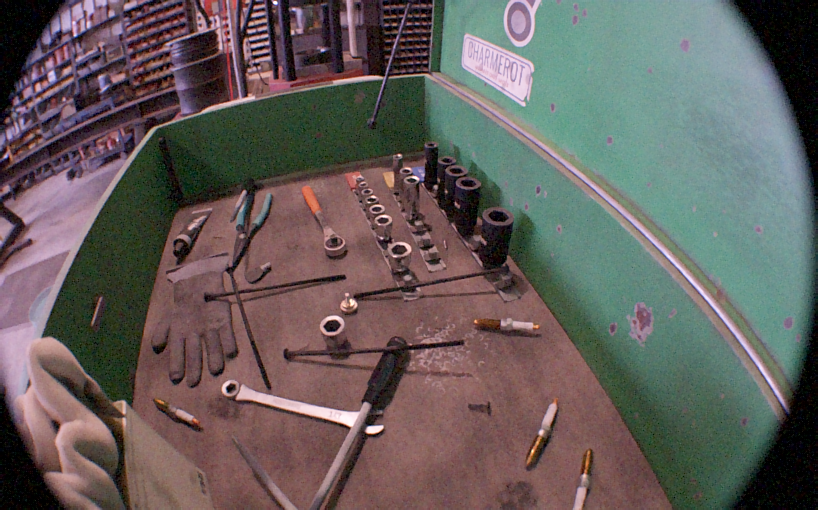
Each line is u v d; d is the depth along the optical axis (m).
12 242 2.430
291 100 0.654
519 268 0.515
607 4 0.275
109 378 0.313
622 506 0.249
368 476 0.304
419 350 0.416
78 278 0.294
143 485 0.170
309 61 0.999
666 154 0.268
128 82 3.863
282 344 0.424
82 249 0.311
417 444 0.329
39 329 0.213
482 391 0.371
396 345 0.395
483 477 0.298
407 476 0.304
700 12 0.175
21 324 1.606
